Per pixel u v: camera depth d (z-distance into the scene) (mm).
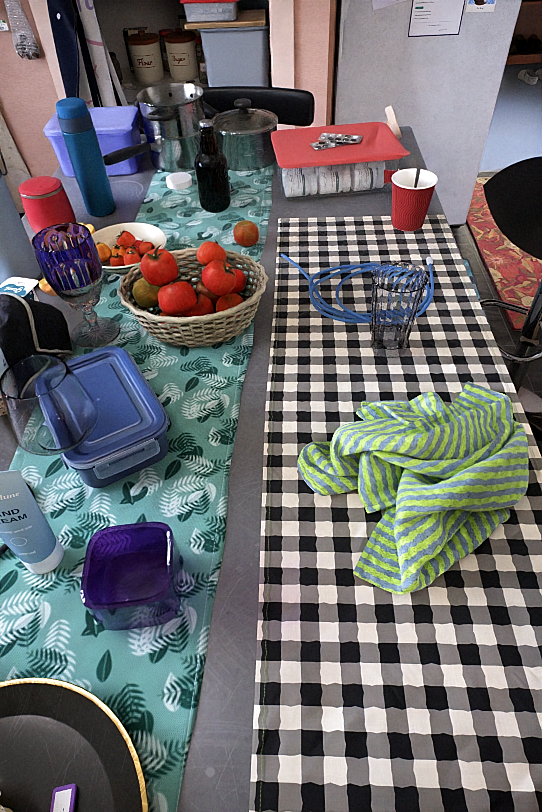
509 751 471
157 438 660
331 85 2027
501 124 3815
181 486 677
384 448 618
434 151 2509
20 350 754
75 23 1842
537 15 4487
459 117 2399
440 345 844
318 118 2113
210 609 567
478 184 3178
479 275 2547
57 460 714
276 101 1449
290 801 452
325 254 1043
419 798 451
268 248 1068
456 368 806
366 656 529
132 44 2410
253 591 579
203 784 464
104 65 2014
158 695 512
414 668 519
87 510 658
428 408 708
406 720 490
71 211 1114
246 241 1049
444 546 597
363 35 2185
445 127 2431
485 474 592
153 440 652
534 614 551
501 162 3389
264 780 463
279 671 522
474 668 518
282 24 1877
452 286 952
